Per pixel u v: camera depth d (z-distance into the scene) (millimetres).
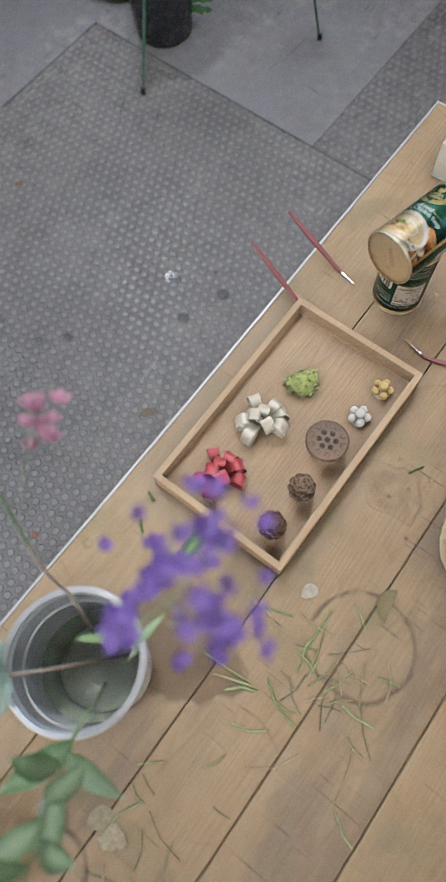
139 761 852
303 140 2340
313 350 1039
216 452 949
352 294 1083
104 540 482
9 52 2496
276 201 2247
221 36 2512
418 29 2510
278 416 967
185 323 2093
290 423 997
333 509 960
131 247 2192
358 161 2305
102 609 824
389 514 957
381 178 1161
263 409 966
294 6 2559
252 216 2228
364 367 1028
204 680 884
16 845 506
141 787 842
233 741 858
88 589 728
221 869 810
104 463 1936
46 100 2409
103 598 736
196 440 990
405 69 2444
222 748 856
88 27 2535
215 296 2125
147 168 2301
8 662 713
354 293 1084
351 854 816
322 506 926
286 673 885
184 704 874
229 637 387
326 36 2505
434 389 1023
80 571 935
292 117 2375
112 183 2281
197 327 2087
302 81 2432
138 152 2324
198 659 892
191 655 894
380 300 1060
